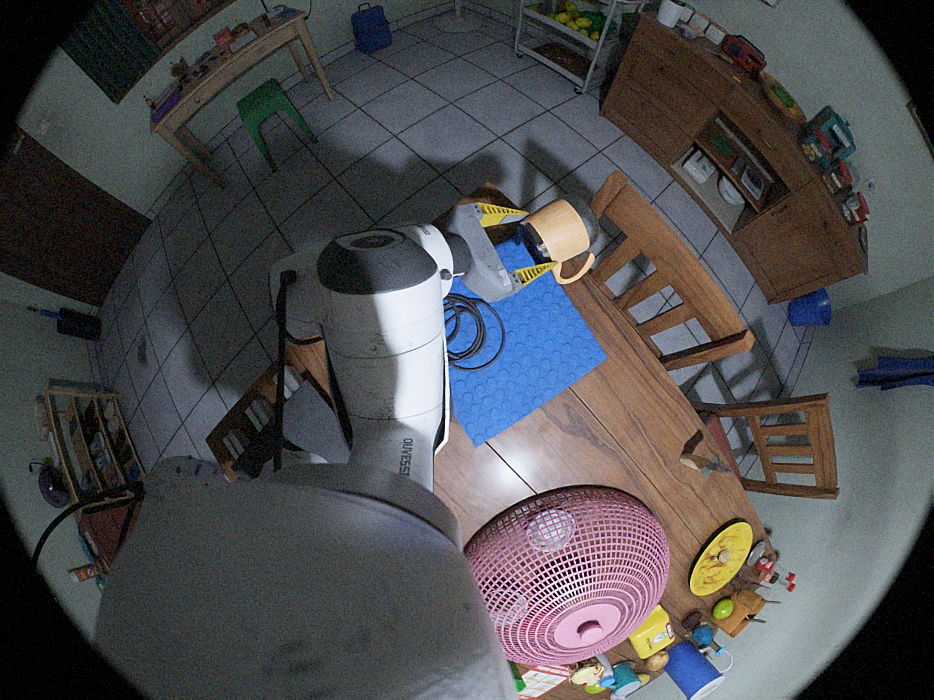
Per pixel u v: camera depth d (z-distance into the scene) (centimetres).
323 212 146.4
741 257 141.3
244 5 80.6
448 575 5.3
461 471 55.5
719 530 50.9
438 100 159.5
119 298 140.7
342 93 163.1
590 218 41.9
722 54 71.7
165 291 140.6
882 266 58.5
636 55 101.9
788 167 76.5
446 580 5.1
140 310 138.7
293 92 166.1
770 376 130.4
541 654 33.2
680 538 51.3
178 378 131.4
